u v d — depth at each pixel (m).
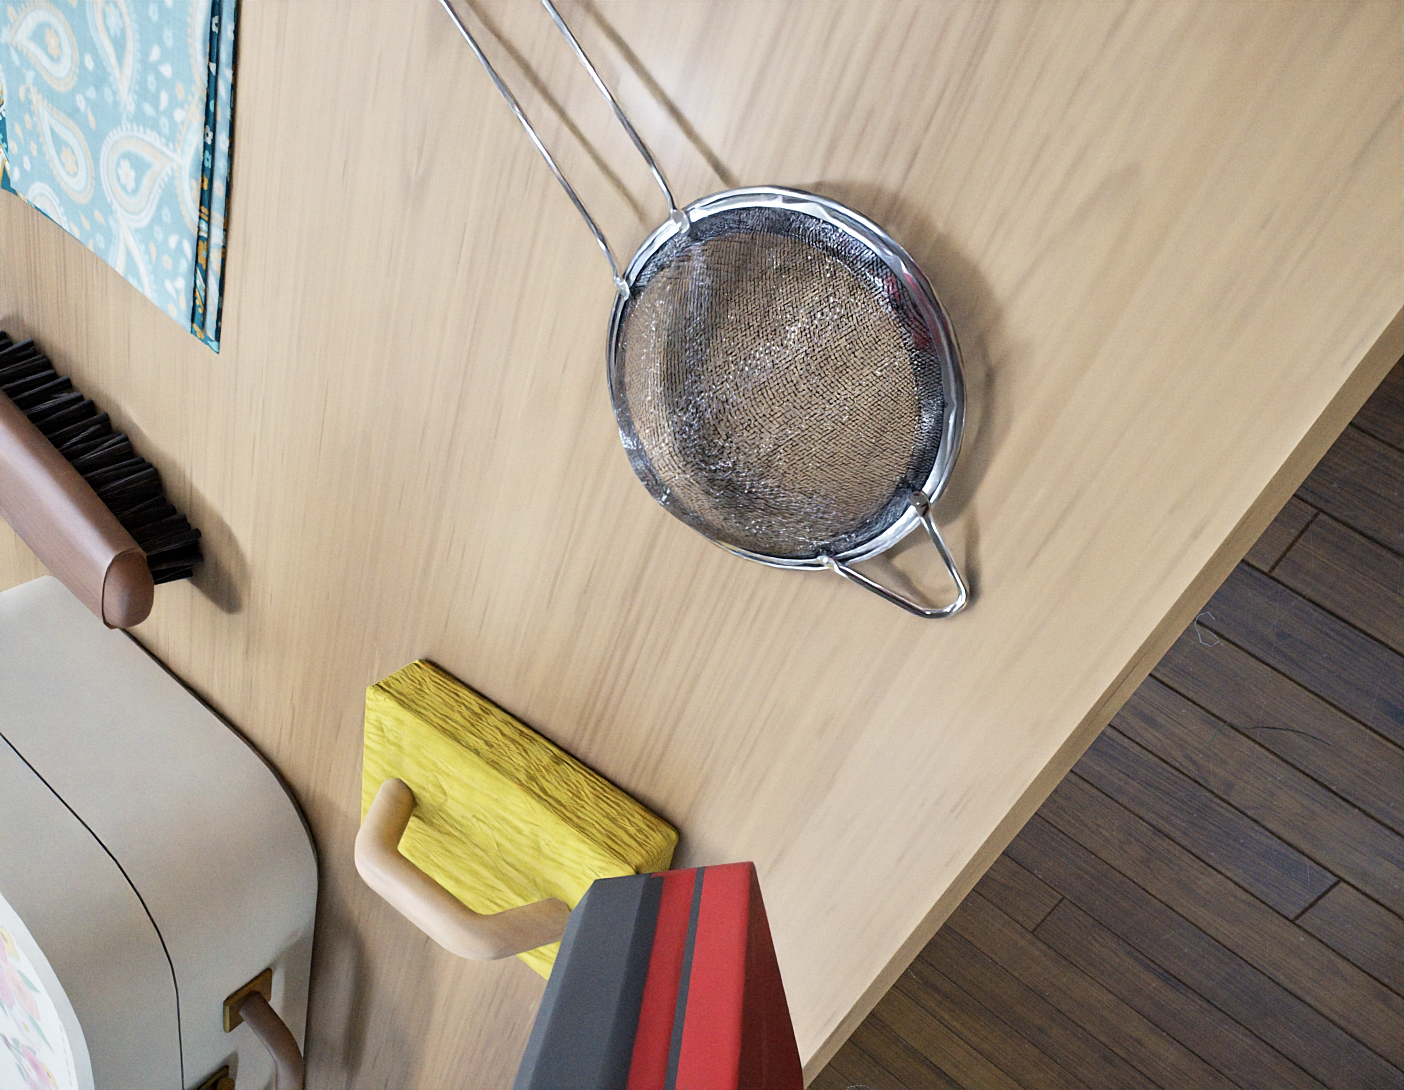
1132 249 0.178
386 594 0.343
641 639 0.281
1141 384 0.185
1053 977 1.321
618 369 0.213
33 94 0.352
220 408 0.360
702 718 0.279
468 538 0.308
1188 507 0.188
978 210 0.191
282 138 0.292
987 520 0.211
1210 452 0.183
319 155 0.286
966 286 0.197
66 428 0.398
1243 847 1.114
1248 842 1.109
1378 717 0.989
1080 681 0.212
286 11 0.274
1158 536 0.193
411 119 0.262
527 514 0.290
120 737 0.419
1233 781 1.095
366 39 0.261
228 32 0.287
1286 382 0.172
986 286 0.195
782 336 0.223
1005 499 0.208
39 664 0.437
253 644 0.407
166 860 0.388
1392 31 0.148
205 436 0.372
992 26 0.178
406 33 0.253
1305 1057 1.158
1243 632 1.035
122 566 0.368
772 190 0.199
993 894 1.328
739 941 0.058
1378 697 0.983
